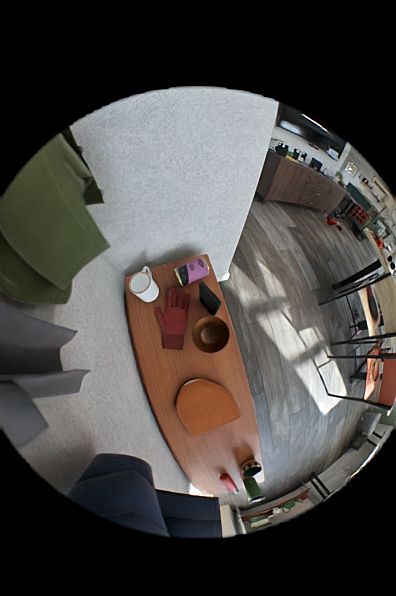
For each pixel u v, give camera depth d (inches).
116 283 20.38
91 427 6.57
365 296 20.56
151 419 17.04
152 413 18.29
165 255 22.87
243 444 15.45
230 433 16.13
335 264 42.17
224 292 39.58
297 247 43.33
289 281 40.17
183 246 21.86
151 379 18.27
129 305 20.62
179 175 9.46
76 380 6.07
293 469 22.69
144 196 10.89
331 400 30.24
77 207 2.90
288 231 45.11
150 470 4.38
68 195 2.19
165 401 17.55
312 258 42.39
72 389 5.66
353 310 37.31
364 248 47.26
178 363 18.75
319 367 33.81
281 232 44.81
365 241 49.86
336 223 46.53
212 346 18.14
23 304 4.11
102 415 8.66
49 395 3.66
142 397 17.72
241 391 17.68
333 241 45.44
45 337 4.74
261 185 39.60
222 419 16.23
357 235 47.66
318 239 44.99
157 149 5.84
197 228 18.45
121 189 8.92
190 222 16.93
